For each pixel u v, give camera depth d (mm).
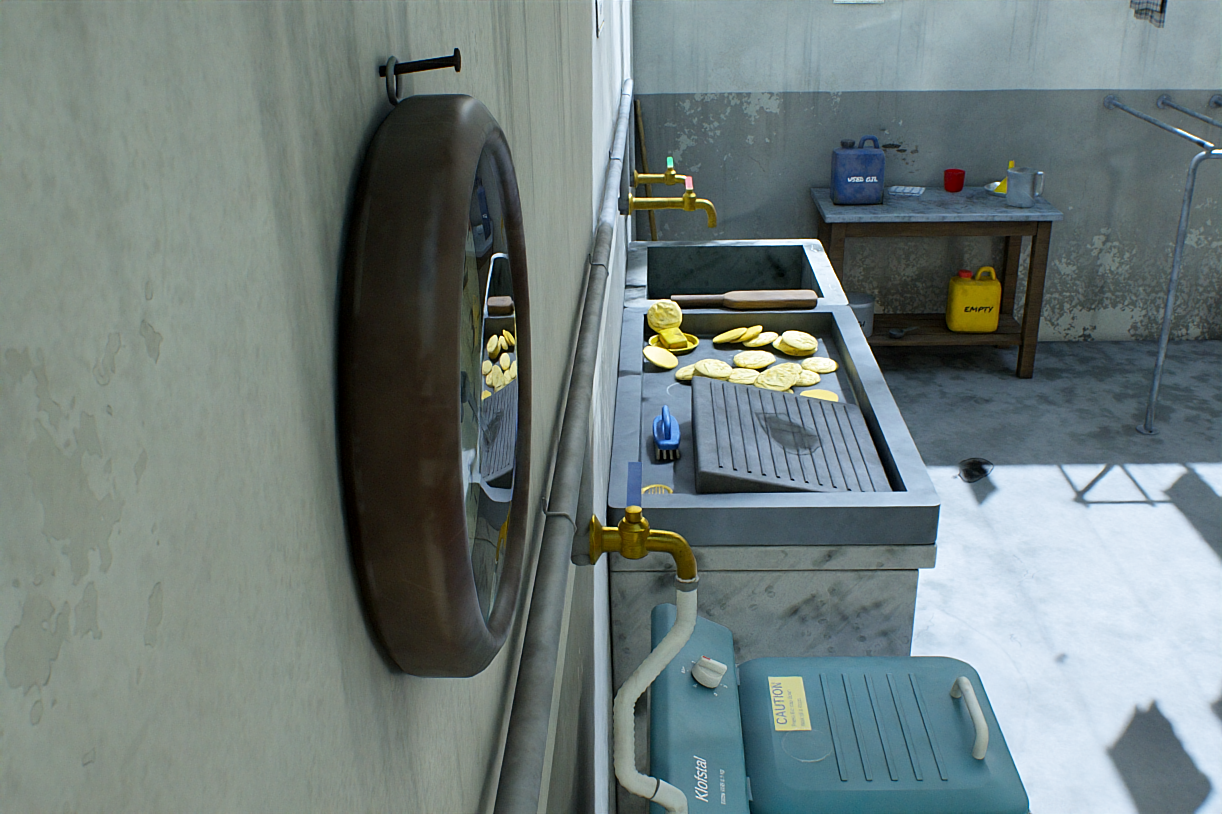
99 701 213
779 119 4738
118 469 222
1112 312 5038
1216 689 2851
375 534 379
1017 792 1344
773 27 4590
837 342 3026
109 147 219
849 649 2253
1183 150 4742
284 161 323
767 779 1373
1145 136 4723
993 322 4719
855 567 2177
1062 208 4856
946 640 3077
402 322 369
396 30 462
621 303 3060
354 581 393
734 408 2473
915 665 1568
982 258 4955
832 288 3292
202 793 260
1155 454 4057
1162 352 4099
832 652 2257
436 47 545
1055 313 5047
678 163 4823
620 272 3005
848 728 1452
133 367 229
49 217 197
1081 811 2484
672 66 4662
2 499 182
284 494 321
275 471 314
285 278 323
